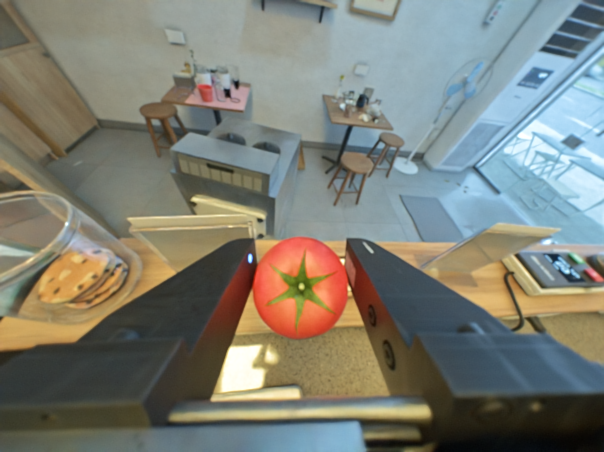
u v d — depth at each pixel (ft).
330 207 6.241
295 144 3.811
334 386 1.211
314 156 7.914
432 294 0.225
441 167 8.411
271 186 2.879
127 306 0.205
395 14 5.092
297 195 6.348
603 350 1.633
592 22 5.063
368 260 0.296
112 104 6.382
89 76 5.742
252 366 1.209
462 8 5.145
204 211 3.395
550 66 5.542
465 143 7.483
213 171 2.705
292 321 0.306
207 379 0.184
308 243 0.347
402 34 5.480
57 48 5.208
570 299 1.215
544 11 5.037
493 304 1.109
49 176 3.387
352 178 6.521
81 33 5.011
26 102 4.808
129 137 6.848
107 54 5.374
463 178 8.660
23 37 4.736
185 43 5.303
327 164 7.705
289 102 6.722
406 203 6.915
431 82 6.539
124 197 5.261
